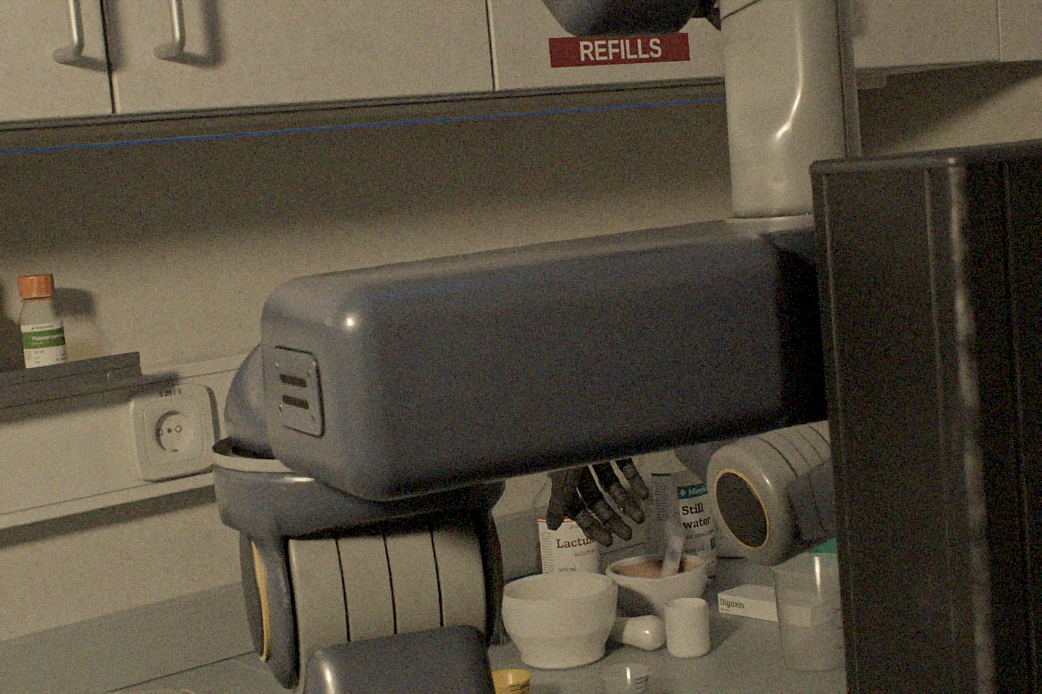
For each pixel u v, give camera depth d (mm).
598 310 639
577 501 1602
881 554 673
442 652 733
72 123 1305
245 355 1672
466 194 1892
